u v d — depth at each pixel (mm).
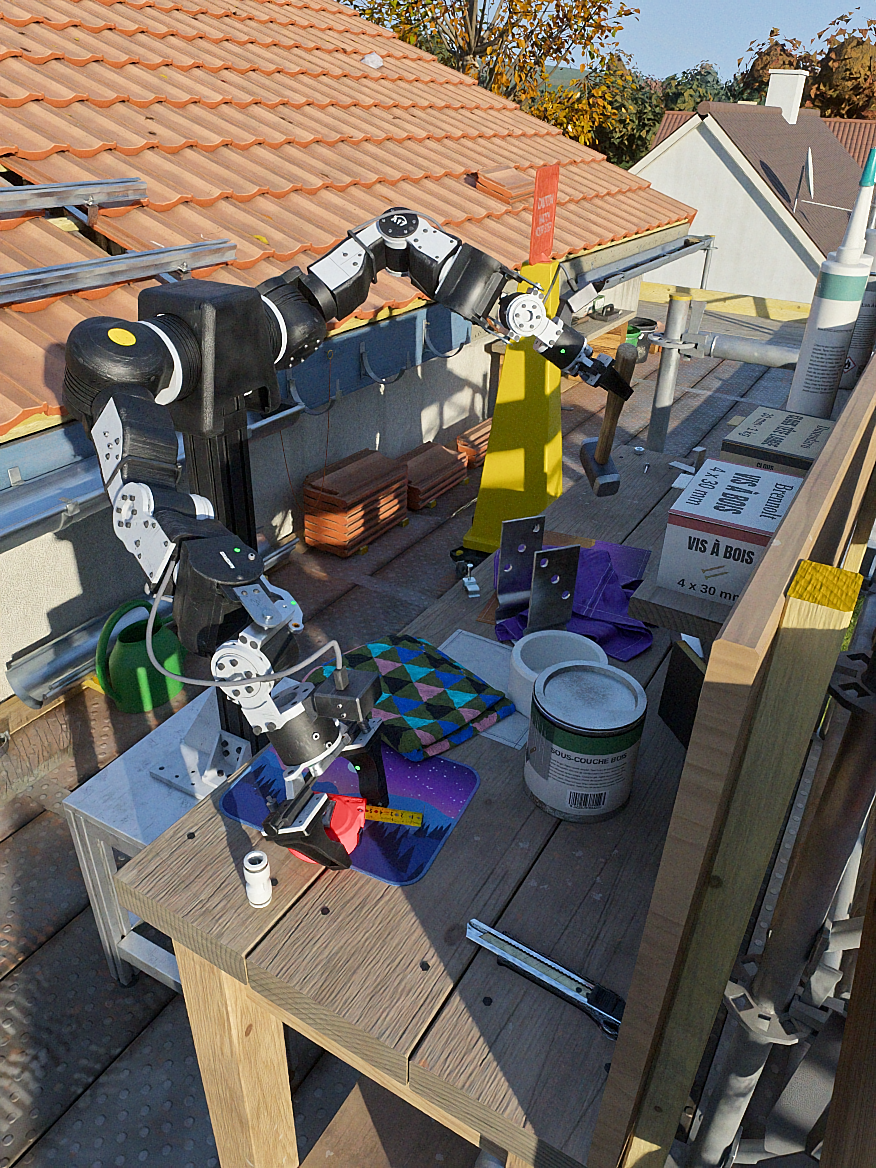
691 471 1588
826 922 968
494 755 886
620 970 669
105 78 3388
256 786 834
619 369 1199
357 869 748
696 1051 514
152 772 1366
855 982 639
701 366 5414
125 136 2996
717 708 343
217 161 3155
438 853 768
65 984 1554
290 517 3178
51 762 2066
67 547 2326
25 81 3056
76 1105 1367
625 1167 609
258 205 3050
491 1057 605
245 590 705
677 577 692
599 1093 584
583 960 676
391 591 2832
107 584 2490
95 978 1566
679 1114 550
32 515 1830
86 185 2388
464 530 3248
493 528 2829
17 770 2038
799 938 974
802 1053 1433
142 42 3915
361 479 3073
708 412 4599
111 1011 1511
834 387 935
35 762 2064
